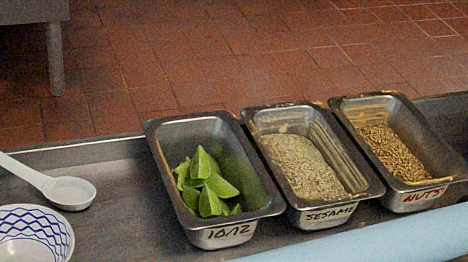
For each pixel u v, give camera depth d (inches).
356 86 101.05
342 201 25.86
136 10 113.29
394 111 32.40
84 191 28.10
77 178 28.05
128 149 30.22
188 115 29.33
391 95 32.38
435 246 8.48
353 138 30.50
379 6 124.61
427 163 30.36
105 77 96.00
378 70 105.57
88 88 93.35
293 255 7.47
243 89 97.25
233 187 28.18
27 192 28.09
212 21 113.07
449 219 8.77
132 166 30.12
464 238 8.78
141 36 106.49
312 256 7.54
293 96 97.09
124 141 29.85
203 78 98.45
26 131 84.35
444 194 30.80
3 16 80.07
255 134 28.72
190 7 116.30
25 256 25.06
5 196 27.76
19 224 25.29
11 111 87.36
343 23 117.39
